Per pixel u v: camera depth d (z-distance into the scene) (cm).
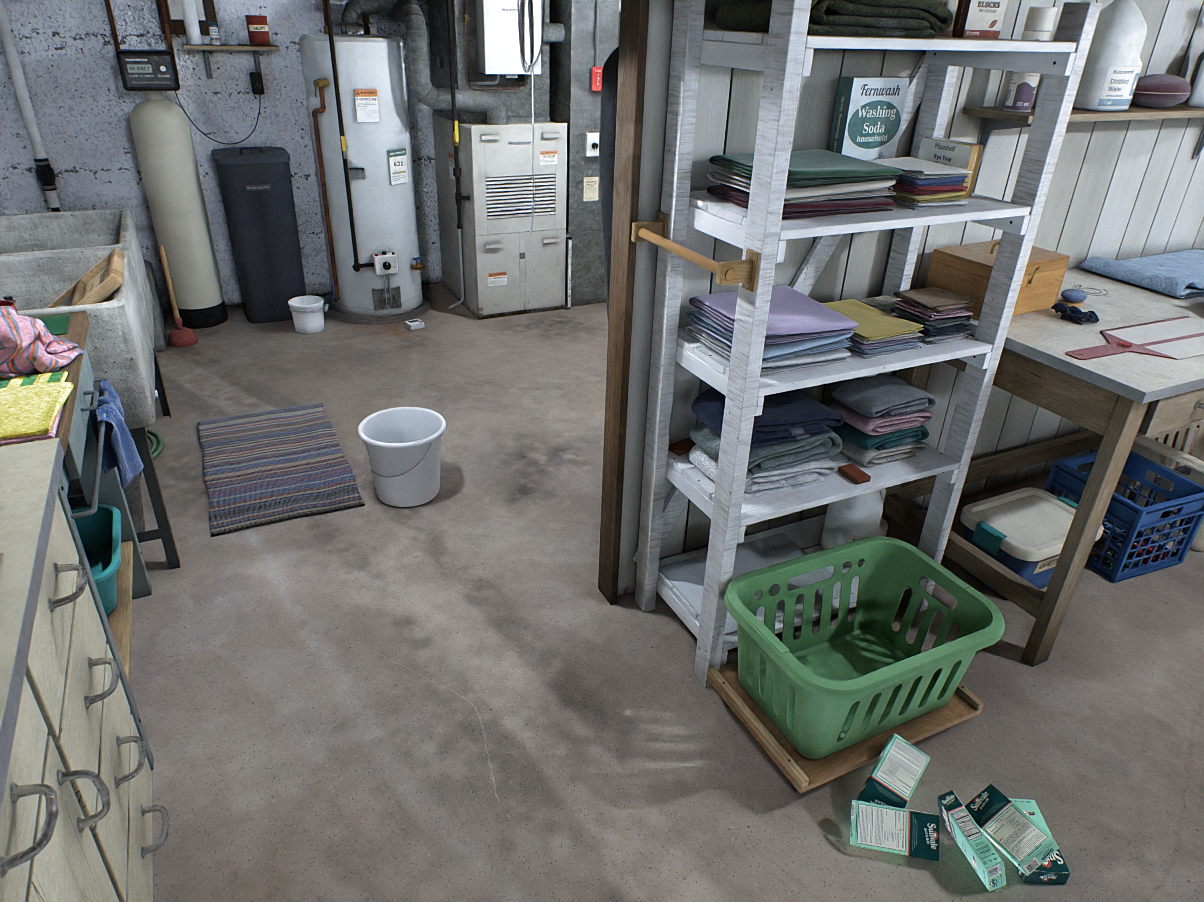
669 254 189.4
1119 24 209.0
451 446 326.7
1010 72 220.6
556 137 431.2
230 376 380.5
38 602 113.4
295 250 435.7
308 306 424.0
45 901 91.9
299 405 355.5
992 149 230.4
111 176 415.0
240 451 316.4
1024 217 187.1
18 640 93.0
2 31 366.0
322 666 216.4
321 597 241.5
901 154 216.5
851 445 218.6
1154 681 221.1
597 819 178.0
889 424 213.0
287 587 245.1
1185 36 244.8
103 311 209.2
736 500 186.4
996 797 177.2
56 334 189.0
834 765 182.0
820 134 202.3
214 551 259.9
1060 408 202.9
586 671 217.8
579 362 408.8
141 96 406.0
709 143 189.7
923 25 157.6
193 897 159.8
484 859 168.9
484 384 381.4
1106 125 246.8
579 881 165.2
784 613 205.2
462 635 228.8
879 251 228.6
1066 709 211.0
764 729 188.1
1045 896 165.5
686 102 173.4
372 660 219.0
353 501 286.6
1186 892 167.2
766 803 183.0
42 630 112.6
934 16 160.9
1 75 378.7
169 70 380.1
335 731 197.3
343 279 442.6
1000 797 176.7
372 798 181.0
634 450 221.3
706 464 206.4
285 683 210.6
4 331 164.6
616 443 217.1
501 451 324.3
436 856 169.1
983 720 206.8
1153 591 256.6
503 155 422.9
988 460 287.3
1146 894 166.6
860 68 198.9
